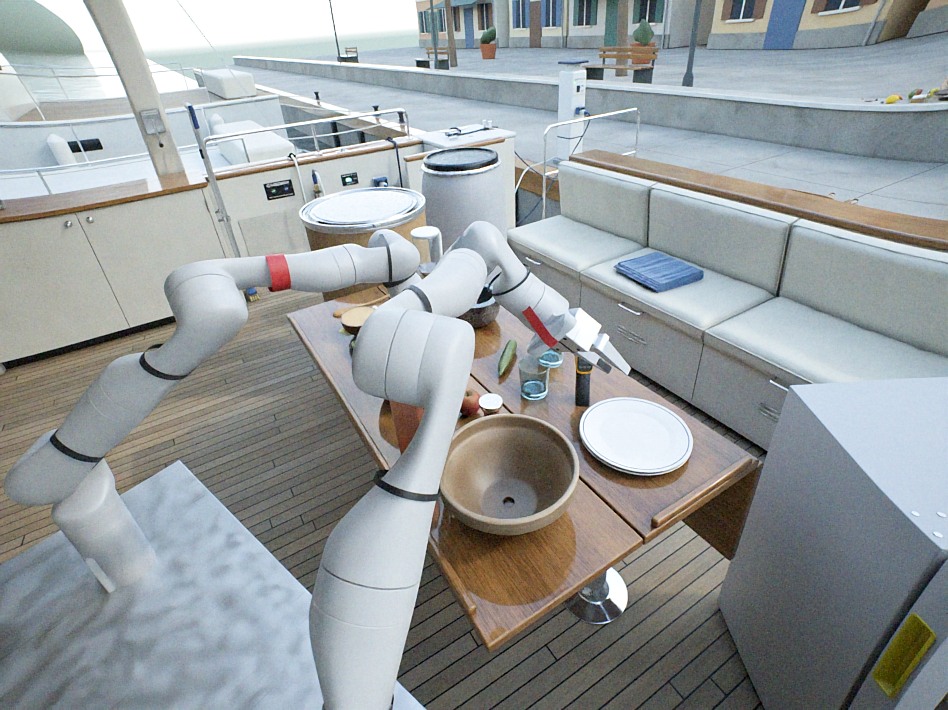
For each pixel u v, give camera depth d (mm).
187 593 942
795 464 1117
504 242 740
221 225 3647
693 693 1372
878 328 1944
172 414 2556
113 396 740
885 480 888
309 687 793
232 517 1087
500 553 972
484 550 980
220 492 2095
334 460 2205
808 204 2246
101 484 896
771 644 1259
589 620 1551
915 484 879
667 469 1082
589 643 1501
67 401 2708
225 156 7233
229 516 1089
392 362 443
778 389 1903
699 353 2168
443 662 1482
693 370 2227
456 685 1427
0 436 2499
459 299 600
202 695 794
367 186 4077
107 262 3004
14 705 831
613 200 2877
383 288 1993
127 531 936
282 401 2587
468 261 643
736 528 1270
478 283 634
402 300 522
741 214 2249
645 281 2374
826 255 1995
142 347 3144
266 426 2430
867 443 963
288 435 2364
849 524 955
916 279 1766
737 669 1415
